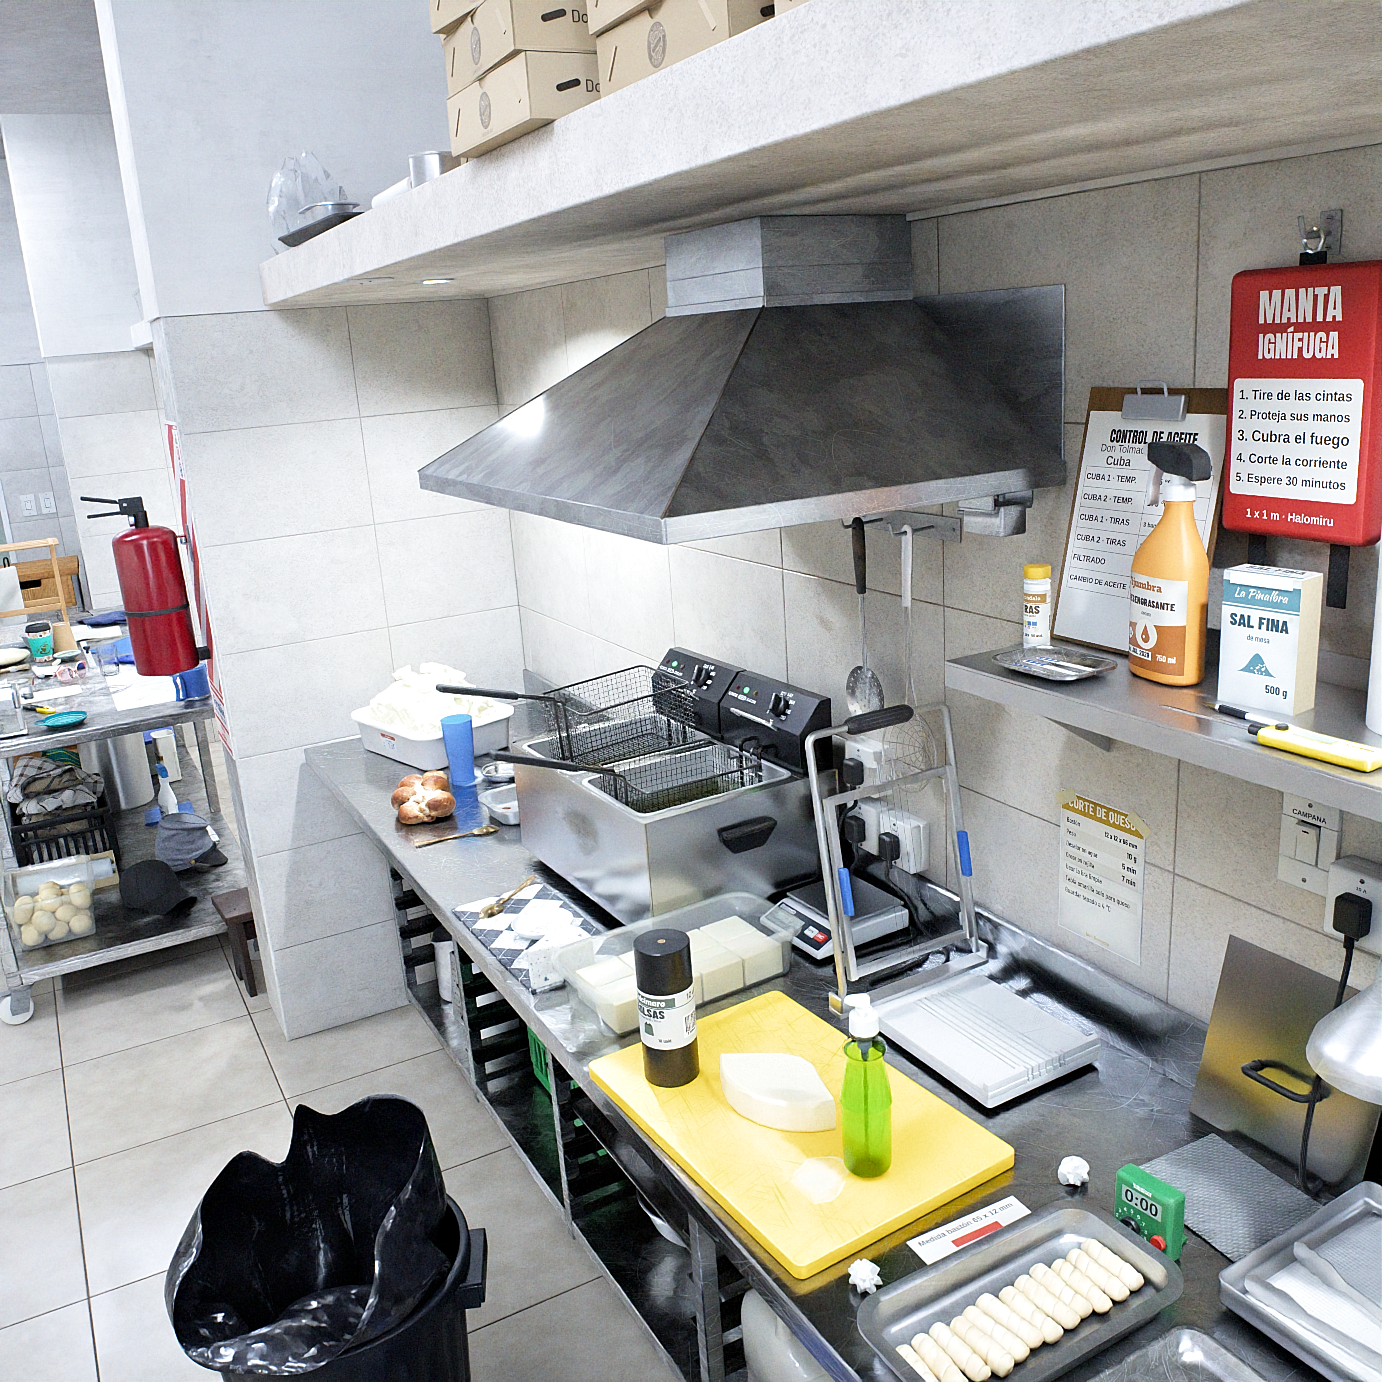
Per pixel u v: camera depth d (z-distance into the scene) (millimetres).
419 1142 2066
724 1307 1948
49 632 4480
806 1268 1321
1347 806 1072
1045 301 1584
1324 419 1232
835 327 1701
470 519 3427
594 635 3110
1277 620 1227
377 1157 2119
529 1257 2585
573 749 2462
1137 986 1679
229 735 3241
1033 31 778
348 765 3141
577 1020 1877
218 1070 3360
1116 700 1325
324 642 3302
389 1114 2053
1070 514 1574
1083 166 1334
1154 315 1446
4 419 6629
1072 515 1571
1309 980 1423
